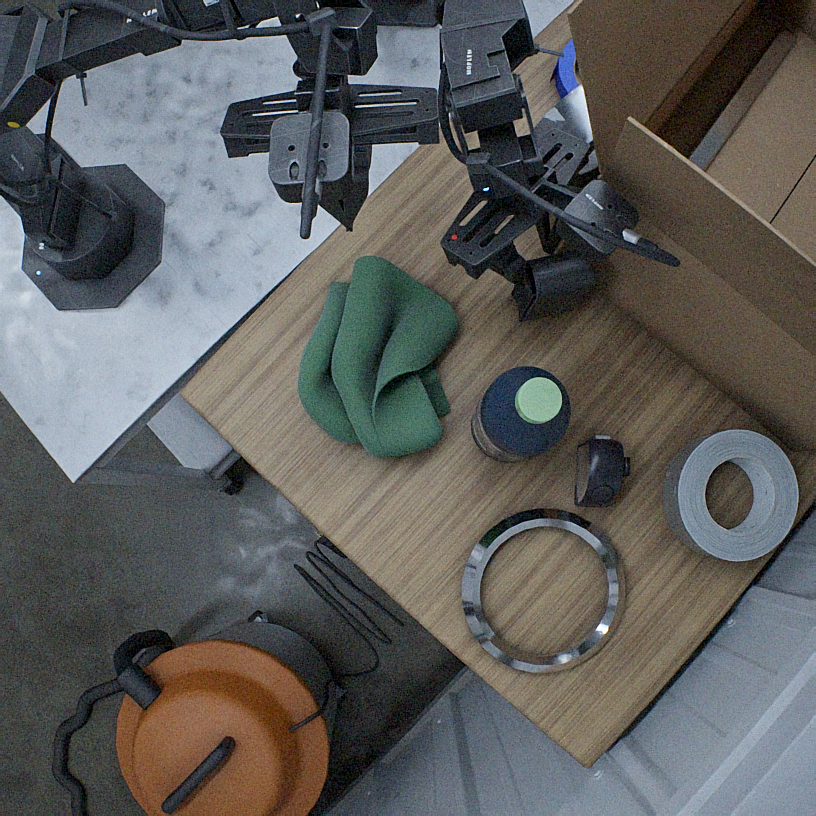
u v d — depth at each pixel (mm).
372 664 1652
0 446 1719
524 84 811
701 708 702
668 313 696
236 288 935
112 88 976
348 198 533
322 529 747
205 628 1663
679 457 736
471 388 765
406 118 475
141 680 1174
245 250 942
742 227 437
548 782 859
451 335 750
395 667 1651
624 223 523
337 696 1587
